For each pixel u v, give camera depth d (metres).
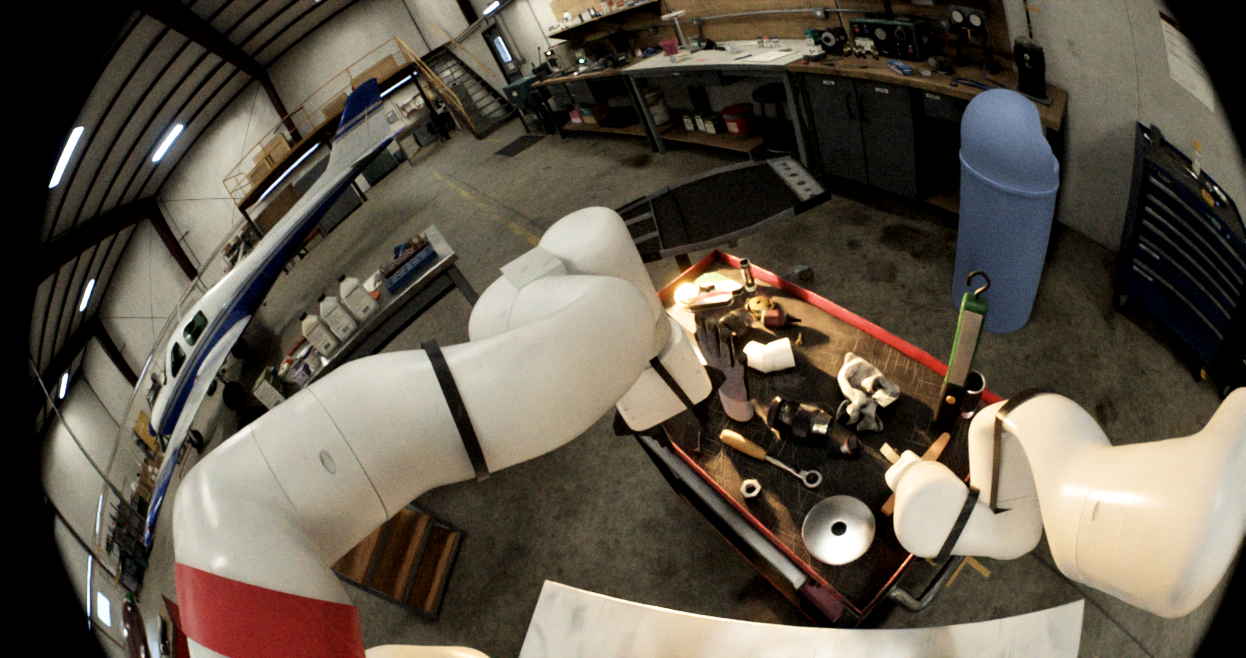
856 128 2.082
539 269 0.309
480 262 3.737
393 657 0.279
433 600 1.608
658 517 1.659
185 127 5.271
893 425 0.693
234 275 4.618
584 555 1.643
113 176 2.522
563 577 1.601
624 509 1.731
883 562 0.552
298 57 8.062
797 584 0.592
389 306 1.642
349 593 1.815
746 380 0.704
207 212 8.275
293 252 5.513
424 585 1.673
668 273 2.654
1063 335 1.406
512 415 0.211
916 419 0.681
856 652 0.466
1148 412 0.928
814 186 1.490
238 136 7.970
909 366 0.753
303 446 0.152
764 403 0.822
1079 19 0.710
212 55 3.840
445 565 1.727
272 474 0.135
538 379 0.217
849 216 2.457
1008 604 0.914
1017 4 1.036
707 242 1.430
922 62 1.696
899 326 1.831
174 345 3.770
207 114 6.185
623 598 1.473
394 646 0.301
